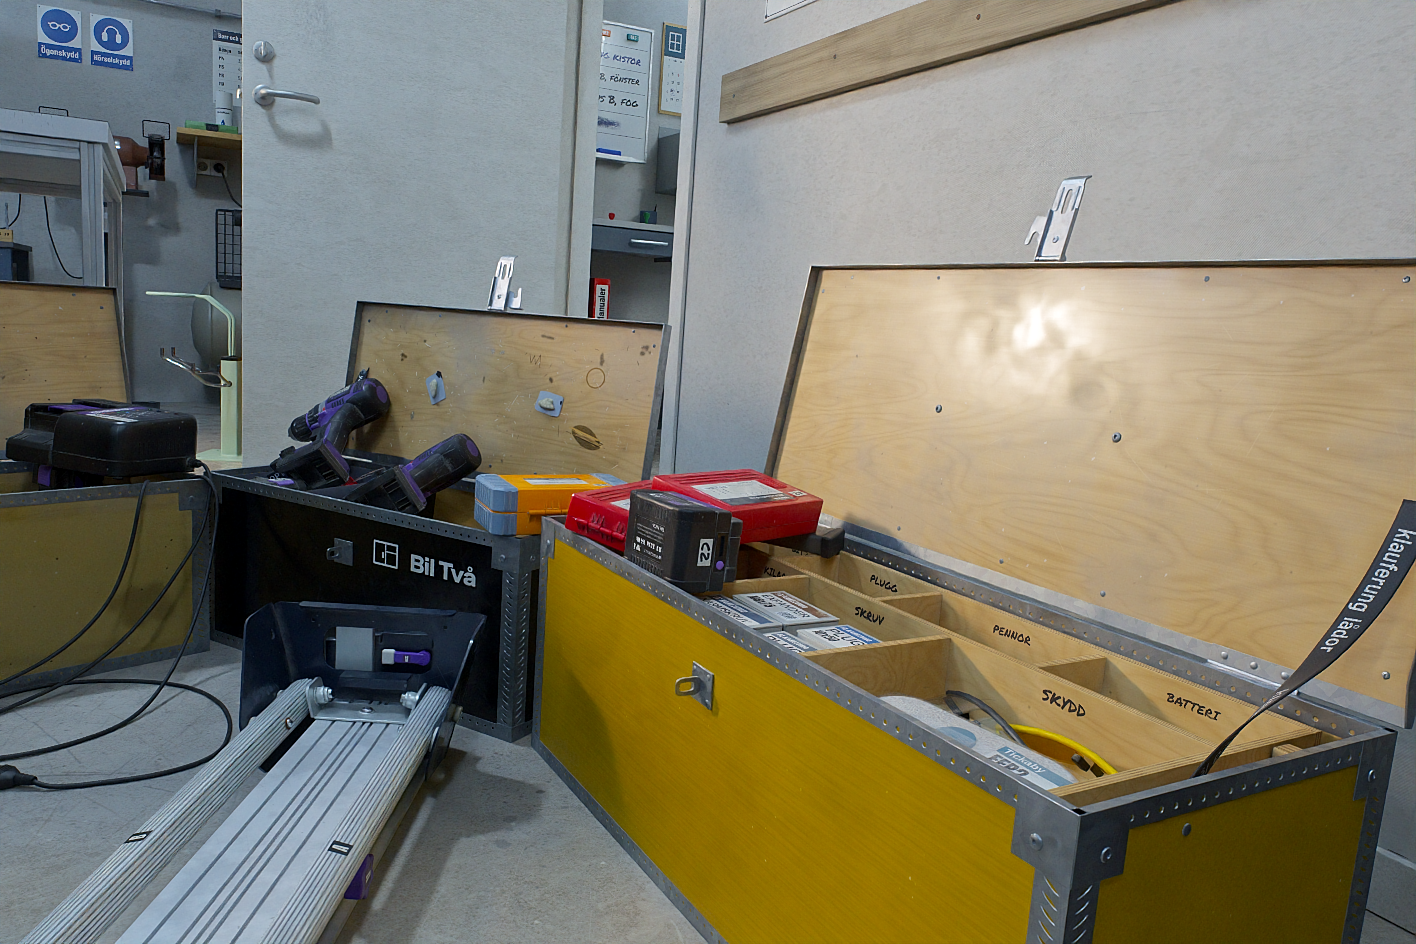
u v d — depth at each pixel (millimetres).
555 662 1176
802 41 1900
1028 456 1000
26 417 1429
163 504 1414
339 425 1594
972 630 1004
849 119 1772
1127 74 1259
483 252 2997
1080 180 992
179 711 1278
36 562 1302
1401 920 976
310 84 2732
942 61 1541
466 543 1258
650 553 997
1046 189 1377
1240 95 1127
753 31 2058
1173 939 601
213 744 1193
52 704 1273
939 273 1147
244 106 2676
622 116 4770
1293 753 641
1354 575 733
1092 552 921
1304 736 711
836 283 1307
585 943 868
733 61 2132
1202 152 1169
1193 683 806
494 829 1045
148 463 1411
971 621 1005
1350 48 1022
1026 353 1022
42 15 4052
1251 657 785
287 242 2772
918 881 648
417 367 1656
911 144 1625
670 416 2387
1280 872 649
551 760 1190
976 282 1096
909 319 1178
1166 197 1212
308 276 2809
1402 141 980
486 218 2984
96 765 1123
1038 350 1010
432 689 1137
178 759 1150
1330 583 745
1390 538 702
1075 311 979
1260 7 1105
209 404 4492
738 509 1056
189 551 1425
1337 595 740
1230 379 835
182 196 4376
